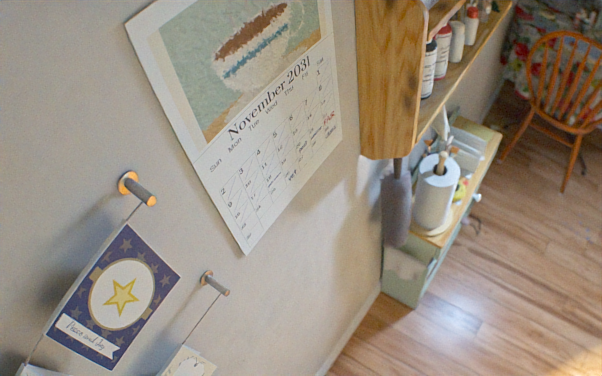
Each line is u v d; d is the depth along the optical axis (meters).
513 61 1.890
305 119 0.598
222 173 0.484
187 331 0.576
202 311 0.593
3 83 0.189
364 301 1.711
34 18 0.187
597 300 1.750
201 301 0.578
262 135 0.522
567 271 1.846
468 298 1.814
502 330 1.722
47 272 0.297
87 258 0.343
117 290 0.341
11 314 0.263
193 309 0.567
